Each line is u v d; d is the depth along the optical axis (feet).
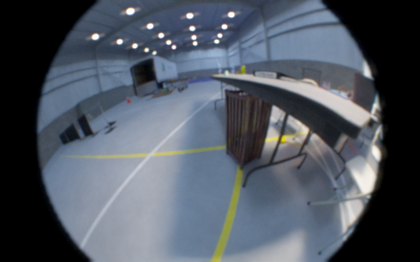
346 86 4.836
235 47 49.608
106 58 22.457
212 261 0.887
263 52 27.758
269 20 15.804
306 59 12.044
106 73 25.919
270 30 18.393
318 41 6.443
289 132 3.987
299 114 0.499
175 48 61.497
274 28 16.276
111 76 29.743
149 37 33.347
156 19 19.874
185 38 49.058
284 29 13.144
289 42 14.506
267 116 2.176
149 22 20.137
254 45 31.123
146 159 3.483
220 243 1.225
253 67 38.201
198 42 61.418
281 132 1.443
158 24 24.139
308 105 0.338
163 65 28.273
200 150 3.717
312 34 6.655
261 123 2.225
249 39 32.759
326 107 0.231
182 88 18.424
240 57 47.555
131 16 11.625
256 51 31.847
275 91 0.593
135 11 10.236
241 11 20.087
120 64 34.028
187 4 14.222
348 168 0.534
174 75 42.086
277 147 1.608
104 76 25.186
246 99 1.761
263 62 29.723
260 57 30.915
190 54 66.985
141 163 3.301
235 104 2.152
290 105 0.572
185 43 59.159
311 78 12.939
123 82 38.659
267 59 26.375
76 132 6.081
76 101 13.170
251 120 2.014
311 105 0.318
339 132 0.209
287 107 0.609
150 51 55.583
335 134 0.234
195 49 64.935
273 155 1.736
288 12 7.701
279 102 0.694
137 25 18.538
